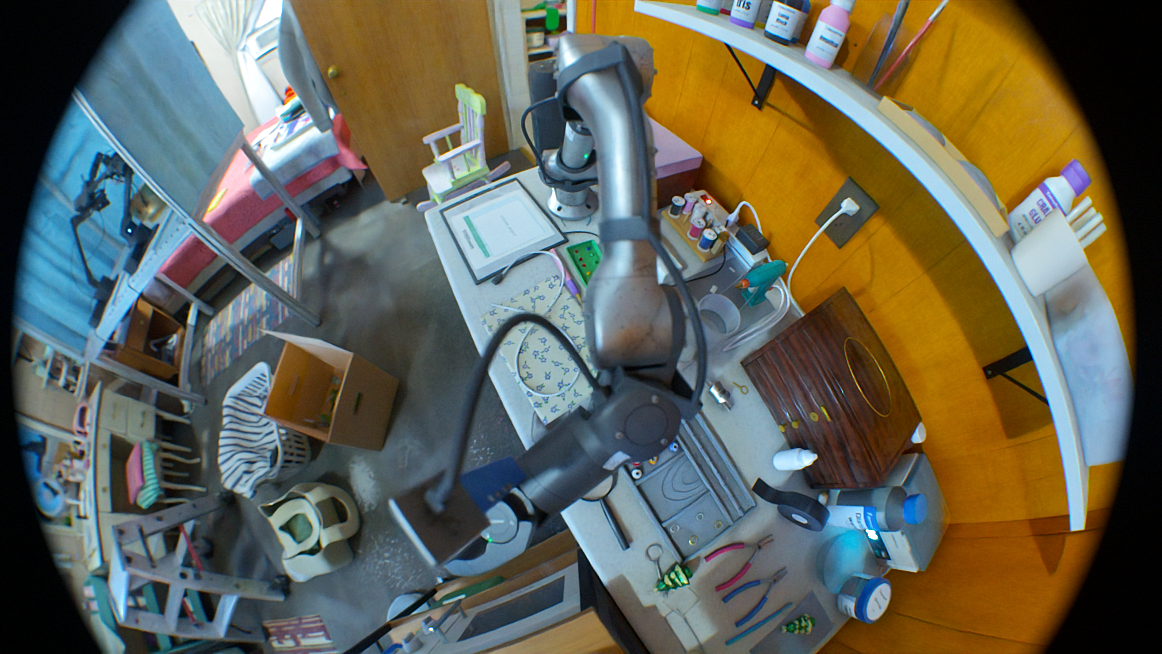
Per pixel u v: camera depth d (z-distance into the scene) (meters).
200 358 1.252
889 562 0.295
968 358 0.233
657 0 0.391
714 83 0.444
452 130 1.273
